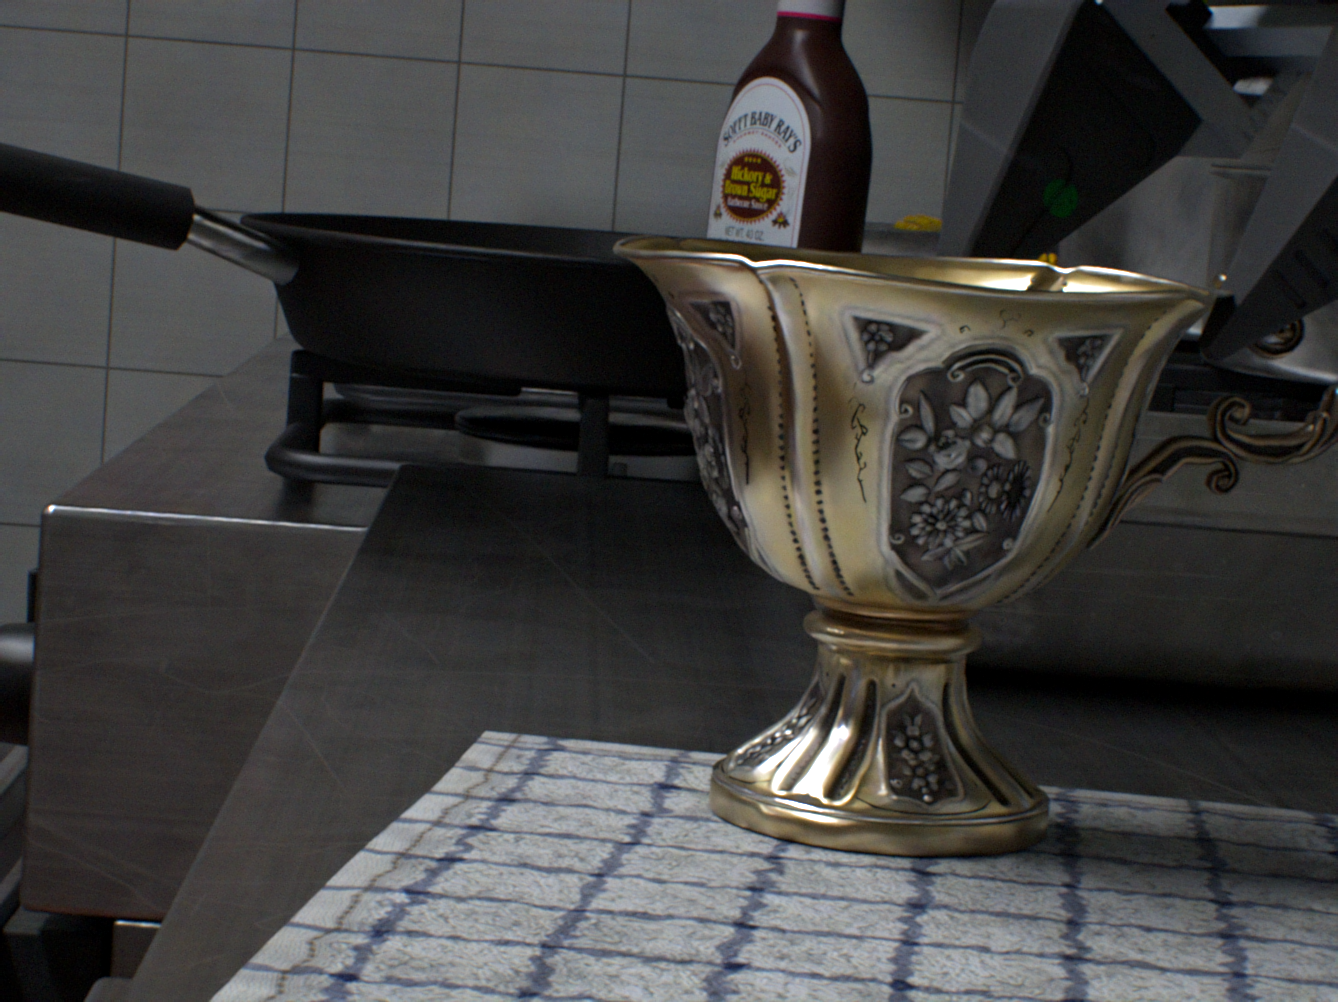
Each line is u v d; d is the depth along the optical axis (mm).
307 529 1003
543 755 532
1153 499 894
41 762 1008
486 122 2933
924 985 407
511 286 1029
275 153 2930
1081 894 463
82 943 1031
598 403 1042
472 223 1255
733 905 440
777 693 635
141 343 2947
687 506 936
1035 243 549
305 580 1004
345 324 1071
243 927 424
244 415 1320
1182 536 658
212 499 1041
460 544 815
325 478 1044
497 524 861
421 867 447
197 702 1008
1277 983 421
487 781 508
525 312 1032
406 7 2918
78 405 2953
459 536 830
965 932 435
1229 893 471
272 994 380
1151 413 899
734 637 701
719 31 2929
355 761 537
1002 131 549
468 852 459
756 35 2931
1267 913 460
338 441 1248
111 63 2915
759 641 698
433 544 811
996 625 661
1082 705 649
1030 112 546
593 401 1042
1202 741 619
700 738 582
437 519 861
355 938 408
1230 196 1431
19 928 1032
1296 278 473
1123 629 662
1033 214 549
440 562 780
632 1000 390
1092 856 489
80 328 2944
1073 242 1726
